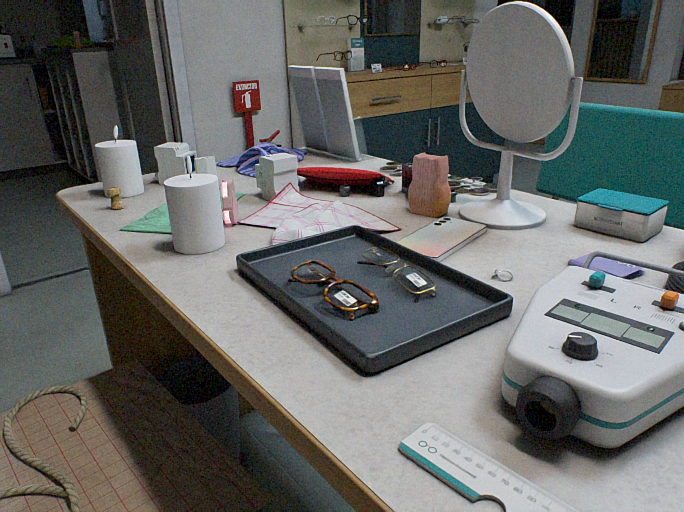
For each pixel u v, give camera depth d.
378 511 0.356
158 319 1.301
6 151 4.149
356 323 0.559
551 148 1.429
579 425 0.389
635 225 0.758
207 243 0.764
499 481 0.363
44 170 4.408
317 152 1.390
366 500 0.366
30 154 4.255
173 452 0.775
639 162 1.232
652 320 0.454
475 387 0.466
